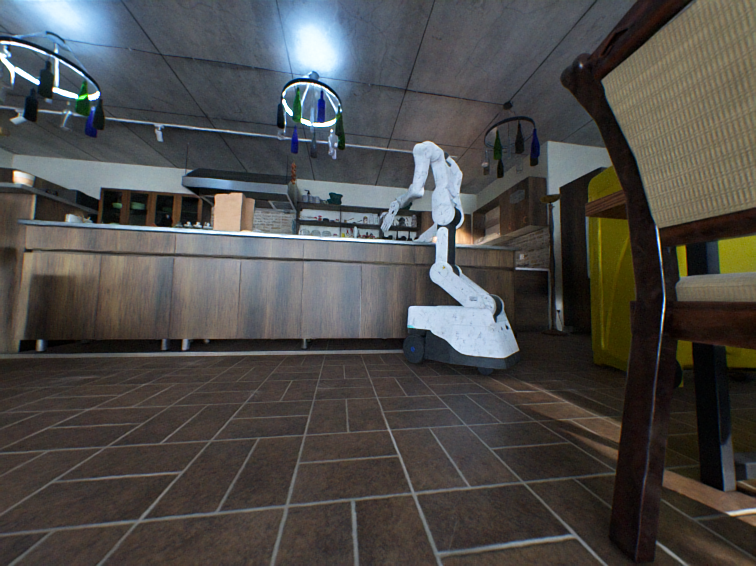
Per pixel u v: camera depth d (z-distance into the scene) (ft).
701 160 1.231
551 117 10.554
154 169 15.241
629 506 1.396
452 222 5.778
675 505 1.737
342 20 7.018
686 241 1.327
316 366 5.054
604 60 1.513
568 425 2.835
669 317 1.410
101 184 14.757
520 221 12.313
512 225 12.882
